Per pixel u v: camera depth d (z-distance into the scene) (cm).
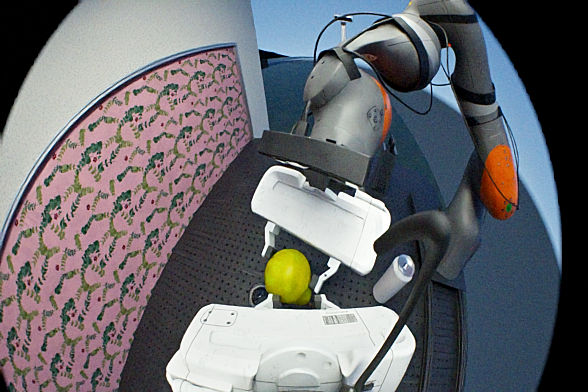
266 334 12.3
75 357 21.0
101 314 34.1
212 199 78.6
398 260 33.6
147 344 46.9
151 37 22.7
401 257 34.4
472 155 19.7
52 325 14.3
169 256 64.8
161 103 39.7
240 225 67.3
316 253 56.8
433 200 62.2
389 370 7.9
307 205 22.0
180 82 42.6
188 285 57.1
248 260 58.9
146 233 51.1
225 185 82.6
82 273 26.9
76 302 24.5
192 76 46.1
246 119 94.9
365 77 14.5
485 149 11.4
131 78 23.5
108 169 30.3
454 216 31.9
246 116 93.8
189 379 9.2
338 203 20.1
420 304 41.5
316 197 21.8
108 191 32.4
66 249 20.8
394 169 76.2
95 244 31.1
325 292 49.9
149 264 54.7
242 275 56.4
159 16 18.3
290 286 20.4
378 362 6.0
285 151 15.7
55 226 16.2
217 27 44.1
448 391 23.7
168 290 57.0
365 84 14.6
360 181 12.2
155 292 57.3
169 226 61.8
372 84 14.7
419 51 7.9
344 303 47.3
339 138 17.7
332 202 20.5
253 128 112.8
